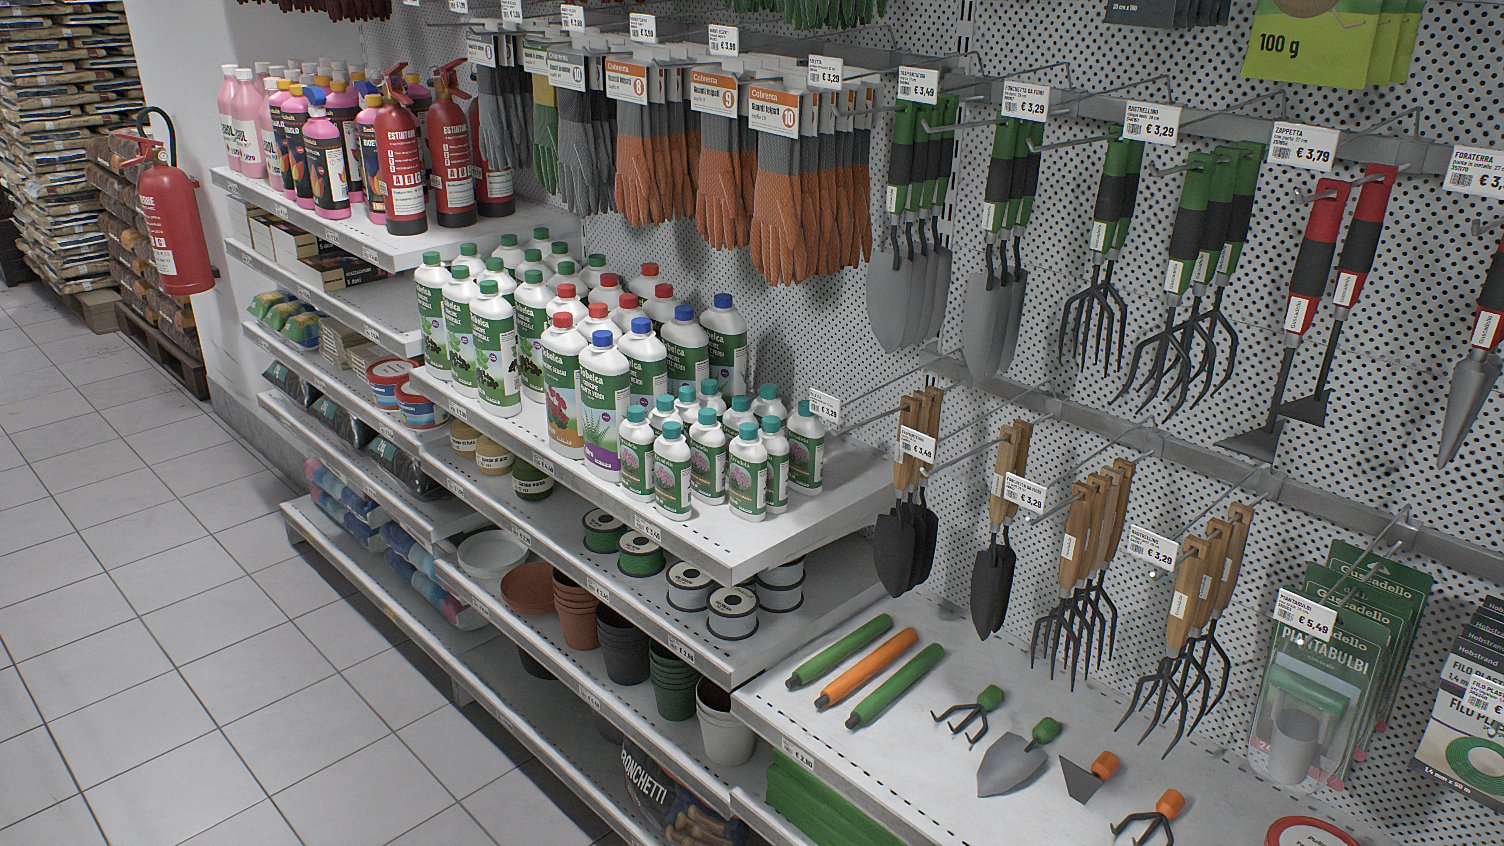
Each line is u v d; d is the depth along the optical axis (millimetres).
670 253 2286
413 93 2501
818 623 1819
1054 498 1700
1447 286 1215
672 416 1753
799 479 1788
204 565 3184
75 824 2299
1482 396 1066
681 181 1772
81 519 3405
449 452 2334
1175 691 1334
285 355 2771
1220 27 1310
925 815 1480
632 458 1735
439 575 2450
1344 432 1345
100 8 4608
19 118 4490
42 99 4513
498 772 2452
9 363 4507
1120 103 1382
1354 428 1335
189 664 2777
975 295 1454
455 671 2557
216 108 3116
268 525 3389
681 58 1696
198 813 2331
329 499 3123
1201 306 1432
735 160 1630
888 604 1921
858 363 1976
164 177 3313
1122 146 1264
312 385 2863
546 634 2211
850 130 1520
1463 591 1298
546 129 1982
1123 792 1523
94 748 2501
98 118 4664
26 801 2354
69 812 2328
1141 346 1231
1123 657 1694
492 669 2548
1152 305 1482
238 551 3254
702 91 1612
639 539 1938
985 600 1656
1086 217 1516
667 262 2247
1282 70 1028
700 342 1844
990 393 1731
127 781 2411
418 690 2699
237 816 2324
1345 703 1147
